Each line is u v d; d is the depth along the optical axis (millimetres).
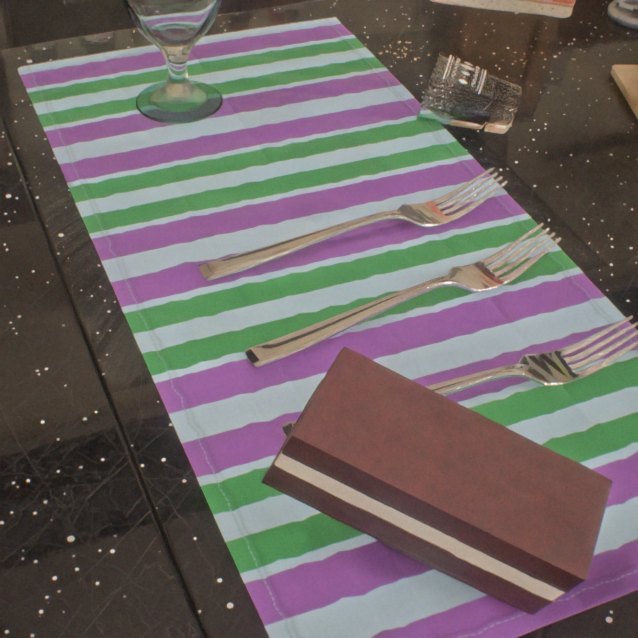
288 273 531
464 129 645
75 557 399
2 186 582
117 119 637
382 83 683
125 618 379
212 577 395
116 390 467
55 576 392
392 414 375
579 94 686
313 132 634
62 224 557
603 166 620
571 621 385
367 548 407
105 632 374
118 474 431
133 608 383
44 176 591
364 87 678
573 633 381
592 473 387
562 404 469
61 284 520
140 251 541
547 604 373
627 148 637
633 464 443
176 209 569
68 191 581
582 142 640
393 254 546
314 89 673
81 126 630
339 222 566
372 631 378
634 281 539
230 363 479
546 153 628
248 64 696
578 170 616
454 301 520
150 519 414
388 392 382
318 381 475
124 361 481
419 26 752
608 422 461
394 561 402
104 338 492
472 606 388
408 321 508
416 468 362
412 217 561
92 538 406
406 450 366
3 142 617
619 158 628
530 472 378
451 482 363
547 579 361
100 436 446
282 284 525
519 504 367
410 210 568
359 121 645
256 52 710
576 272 541
